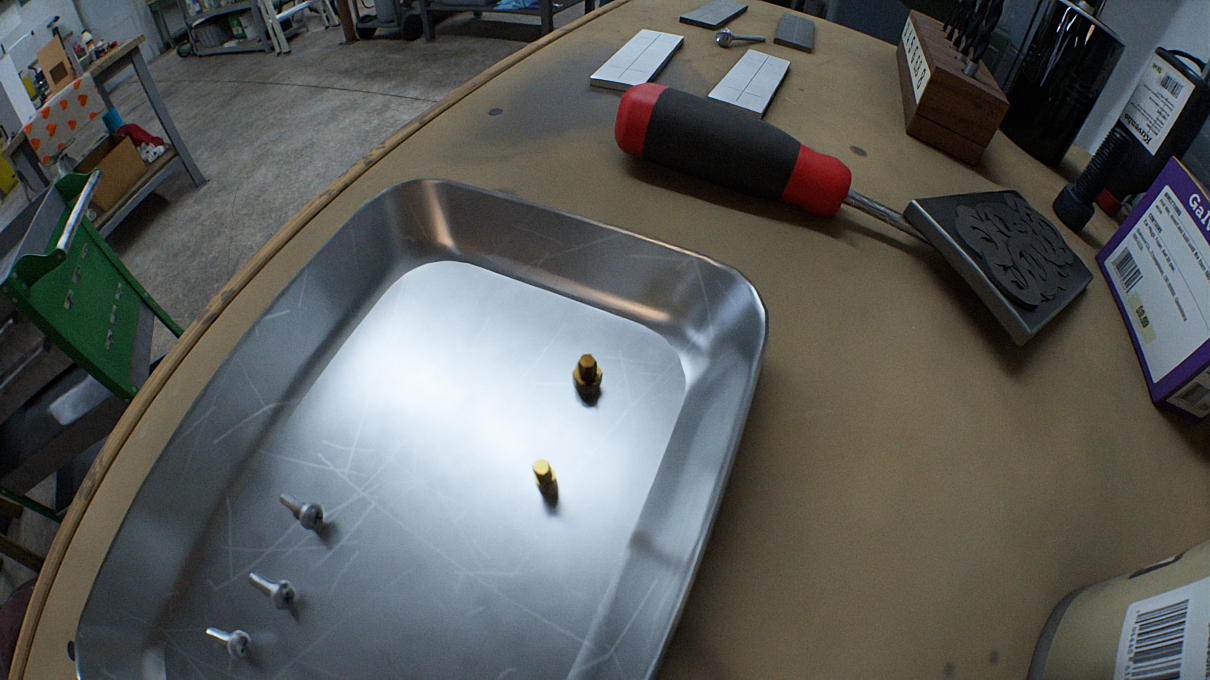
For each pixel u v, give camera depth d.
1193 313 0.104
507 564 0.097
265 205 1.530
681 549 0.085
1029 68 0.221
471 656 0.084
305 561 0.091
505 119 0.207
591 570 0.097
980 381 0.133
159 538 0.077
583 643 0.088
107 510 0.087
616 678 0.074
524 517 0.104
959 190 0.203
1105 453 0.114
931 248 0.171
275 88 2.245
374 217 0.136
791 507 0.109
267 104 2.107
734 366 0.115
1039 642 0.078
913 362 0.136
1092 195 0.180
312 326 0.122
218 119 2.068
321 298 0.123
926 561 0.099
